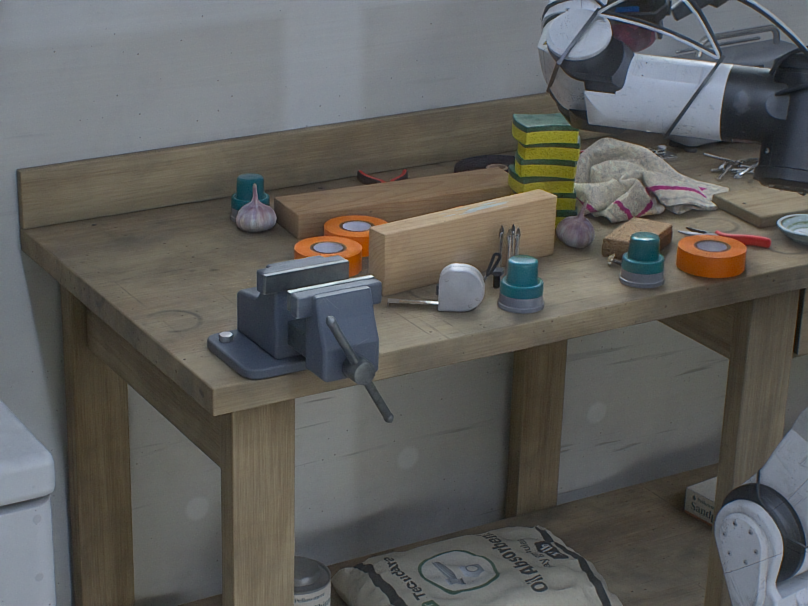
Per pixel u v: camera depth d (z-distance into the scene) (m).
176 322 2.448
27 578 2.229
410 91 3.039
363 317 2.211
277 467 2.409
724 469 2.843
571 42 2.240
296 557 2.993
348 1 2.925
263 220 2.744
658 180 2.858
